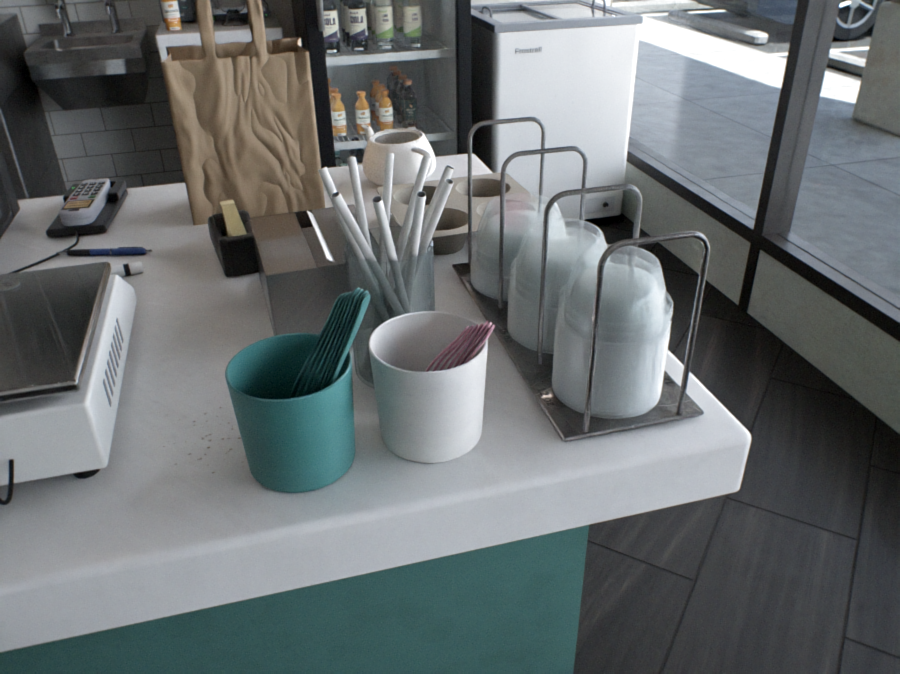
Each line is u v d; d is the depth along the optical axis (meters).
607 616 1.607
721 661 1.509
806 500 1.895
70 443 0.655
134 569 0.608
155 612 0.636
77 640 0.773
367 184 1.357
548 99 3.059
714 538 1.791
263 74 1.127
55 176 3.121
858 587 1.659
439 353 0.753
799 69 2.292
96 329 0.750
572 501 0.704
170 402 0.792
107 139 3.271
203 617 0.803
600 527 1.829
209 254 1.110
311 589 0.825
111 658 0.797
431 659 0.938
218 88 1.120
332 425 0.647
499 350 0.869
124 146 3.303
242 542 0.626
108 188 1.281
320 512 0.649
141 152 3.334
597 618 1.603
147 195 1.330
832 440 2.094
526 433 0.738
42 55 2.736
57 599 0.602
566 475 0.688
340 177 1.392
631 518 1.853
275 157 1.192
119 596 0.618
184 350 0.881
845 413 2.198
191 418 0.768
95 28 3.039
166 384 0.821
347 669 0.906
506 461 0.702
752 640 1.549
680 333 2.602
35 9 2.967
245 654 0.847
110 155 3.306
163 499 0.666
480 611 0.918
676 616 1.604
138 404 0.790
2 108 2.564
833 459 2.026
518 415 0.763
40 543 0.623
